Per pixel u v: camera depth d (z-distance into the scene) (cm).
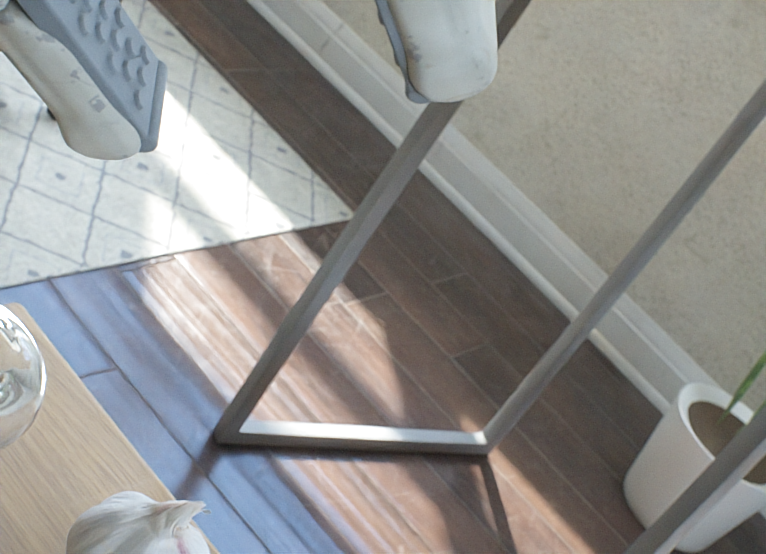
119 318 180.3
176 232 202.5
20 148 197.2
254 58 265.1
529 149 253.3
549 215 253.0
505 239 258.0
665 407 242.0
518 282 251.2
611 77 240.7
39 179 193.8
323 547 167.1
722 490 109.4
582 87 244.5
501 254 256.4
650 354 243.3
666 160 236.9
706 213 233.9
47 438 48.6
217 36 264.0
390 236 238.4
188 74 243.8
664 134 236.3
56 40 16.5
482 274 246.0
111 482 48.7
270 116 249.4
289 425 178.0
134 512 42.4
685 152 234.4
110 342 175.5
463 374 216.1
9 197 186.6
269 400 184.2
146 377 174.0
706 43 228.6
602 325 248.3
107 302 181.5
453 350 220.1
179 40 252.5
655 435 210.2
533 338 237.7
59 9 16.2
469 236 255.0
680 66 232.3
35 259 179.2
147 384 173.1
